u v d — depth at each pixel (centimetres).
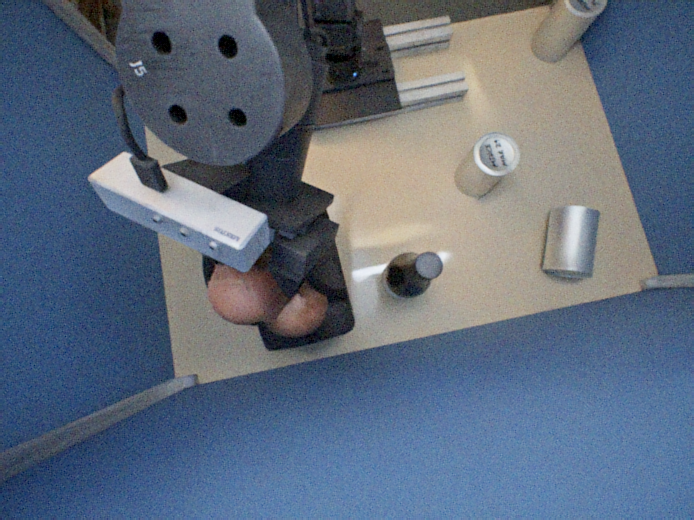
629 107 59.1
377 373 38.8
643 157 58.4
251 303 28.1
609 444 15.5
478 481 14.8
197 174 18.7
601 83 63.9
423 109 65.2
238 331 59.5
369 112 60.3
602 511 11.7
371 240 61.6
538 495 13.1
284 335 35.4
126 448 30.2
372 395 30.7
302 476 18.5
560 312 54.5
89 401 40.3
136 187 16.7
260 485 18.5
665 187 55.6
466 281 60.4
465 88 61.4
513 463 15.6
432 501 14.1
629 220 61.7
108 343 45.1
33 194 38.5
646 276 60.2
